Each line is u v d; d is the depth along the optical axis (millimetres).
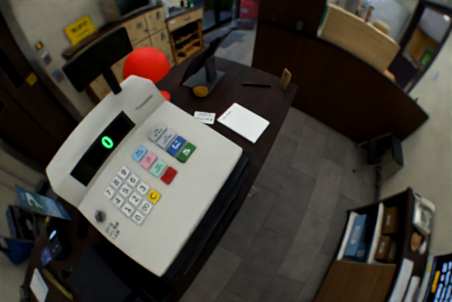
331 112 1499
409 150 906
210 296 889
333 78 1201
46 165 1238
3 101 492
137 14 1105
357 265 645
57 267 253
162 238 237
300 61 1278
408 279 250
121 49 231
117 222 227
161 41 1607
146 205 248
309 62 1231
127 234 224
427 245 311
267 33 1221
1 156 555
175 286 292
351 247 876
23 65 574
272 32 1187
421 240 304
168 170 279
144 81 297
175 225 250
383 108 1031
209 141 320
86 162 226
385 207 761
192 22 1999
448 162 363
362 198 1224
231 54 2343
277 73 1535
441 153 458
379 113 1098
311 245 1063
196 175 290
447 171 360
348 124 1458
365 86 1031
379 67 855
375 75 888
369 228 960
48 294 178
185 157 294
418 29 2190
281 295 871
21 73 591
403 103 828
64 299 195
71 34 838
